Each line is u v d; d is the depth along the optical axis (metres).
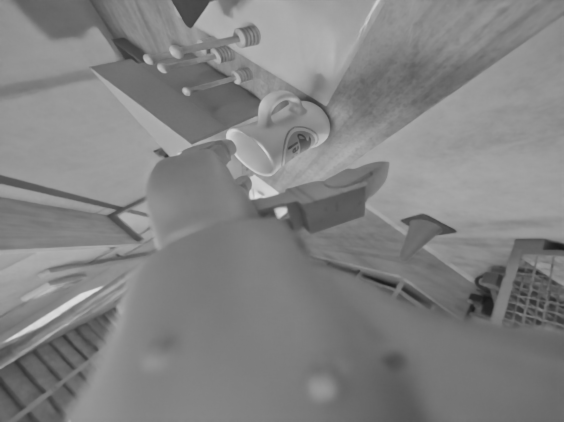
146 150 0.839
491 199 0.935
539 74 0.553
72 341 3.258
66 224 0.719
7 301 1.164
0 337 1.576
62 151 0.605
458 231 1.240
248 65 0.247
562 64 0.517
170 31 0.294
